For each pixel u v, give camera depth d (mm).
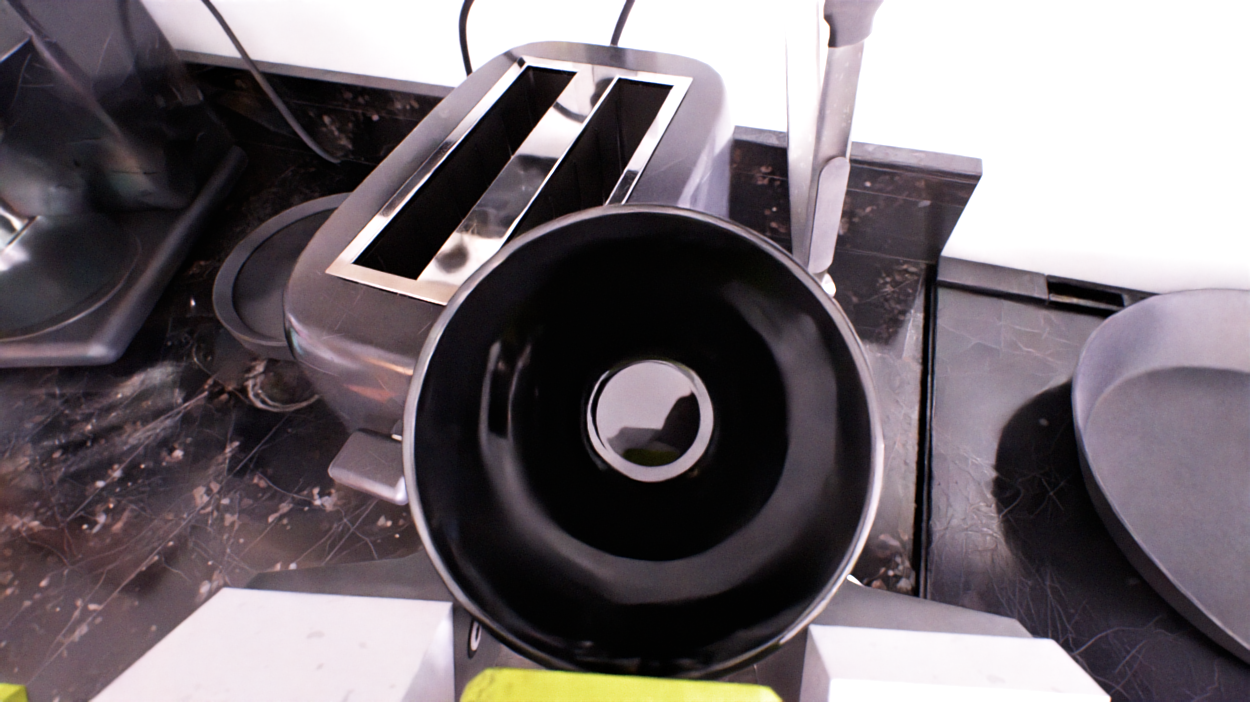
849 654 83
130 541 370
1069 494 346
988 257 458
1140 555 287
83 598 350
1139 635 300
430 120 300
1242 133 338
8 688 82
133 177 489
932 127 394
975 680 79
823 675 81
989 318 428
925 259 453
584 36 425
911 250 450
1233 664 290
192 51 567
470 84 319
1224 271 404
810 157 327
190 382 445
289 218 529
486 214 250
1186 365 389
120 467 403
